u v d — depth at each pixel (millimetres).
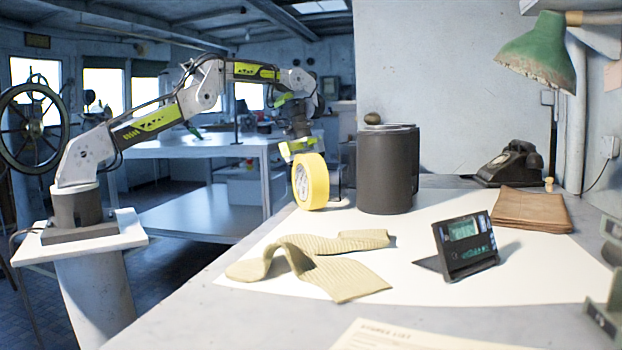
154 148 2119
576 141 842
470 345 272
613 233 244
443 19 1133
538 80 489
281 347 299
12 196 2535
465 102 1168
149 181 4984
